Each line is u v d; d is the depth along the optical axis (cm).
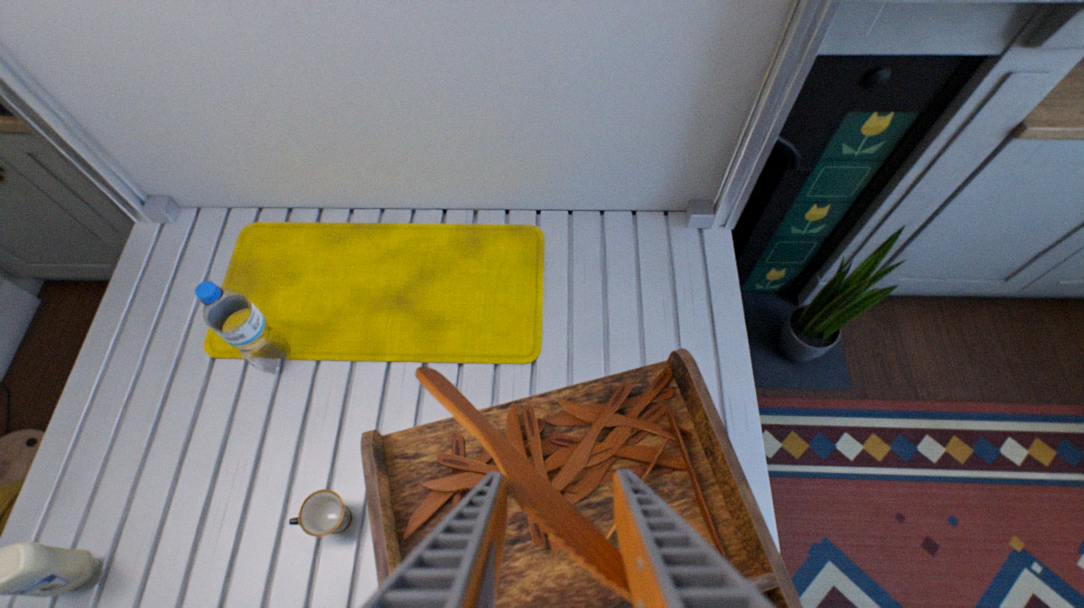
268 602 74.6
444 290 94.7
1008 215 140.8
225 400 87.3
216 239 101.3
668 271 95.6
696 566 10.5
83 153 87.7
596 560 14.7
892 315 181.8
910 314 181.8
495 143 87.9
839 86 112.1
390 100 81.0
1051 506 154.0
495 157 90.6
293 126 86.1
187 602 74.7
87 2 69.1
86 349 92.0
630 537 13.2
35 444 168.1
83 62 76.9
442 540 12.2
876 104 115.7
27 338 186.7
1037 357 174.0
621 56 73.4
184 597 76.1
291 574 75.9
